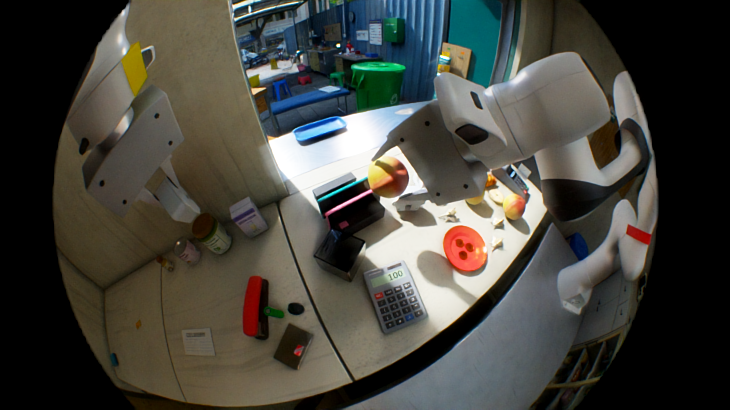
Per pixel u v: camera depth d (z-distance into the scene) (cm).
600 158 50.9
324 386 24.8
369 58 281.8
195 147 31.2
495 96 12.4
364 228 48.4
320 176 61.1
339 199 47.5
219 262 42.2
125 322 19.4
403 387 26.6
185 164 32.0
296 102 224.5
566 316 25.0
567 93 5.9
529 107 9.8
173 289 34.9
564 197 11.8
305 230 48.5
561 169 12.0
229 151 37.2
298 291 38.4
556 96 7.0
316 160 66.5
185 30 12.7
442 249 43.3
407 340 30.8
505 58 63.4
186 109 24.5
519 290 36.7
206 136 31.4
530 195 52.7
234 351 27.7
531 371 19.1
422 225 48.1
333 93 237.9
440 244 44.2
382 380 79.6
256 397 20.9
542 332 25.9
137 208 27.7
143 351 16.5
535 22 31.7
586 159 8.8
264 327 31.9
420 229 47.4
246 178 44.8
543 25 32.6
